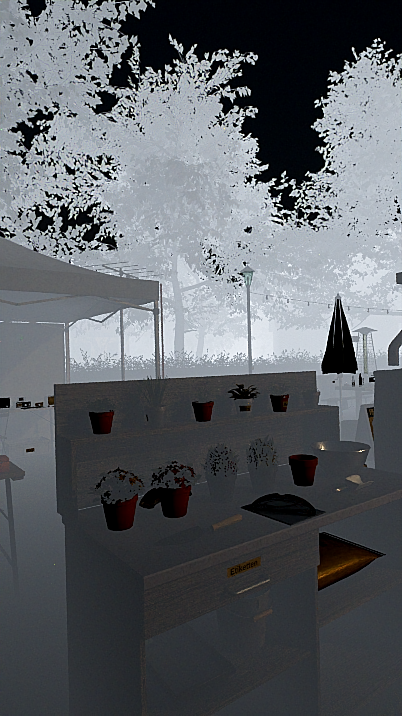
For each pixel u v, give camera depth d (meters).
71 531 1.541
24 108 18.275
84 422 1.651
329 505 1.605
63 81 15.083
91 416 1.576
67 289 4.477
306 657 1.524
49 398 6.965
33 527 3.788
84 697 1.470
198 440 1.946
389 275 31.623
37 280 4.306
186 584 1.205
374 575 1.899
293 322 29.472
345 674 1.825
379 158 24.917
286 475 2.033
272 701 1.692
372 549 2.103
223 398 2.031
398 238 31.857
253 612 1.517
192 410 1.931
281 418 2.242
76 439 1.490
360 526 2.154
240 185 33.171
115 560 1.229
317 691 1.532
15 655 2.101
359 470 2.088
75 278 4.528
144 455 1.792
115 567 1.230
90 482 1.660
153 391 1.821
